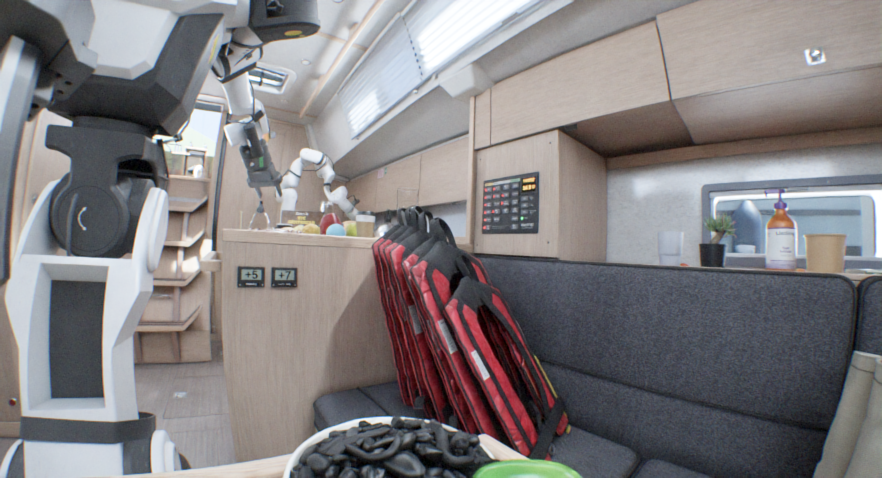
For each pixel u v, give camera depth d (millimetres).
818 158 553
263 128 804
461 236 1841
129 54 238
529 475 82
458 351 578
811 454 294
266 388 751
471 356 548
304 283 827
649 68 662
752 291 449
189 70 313
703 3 530
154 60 263
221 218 2273
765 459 355
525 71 1048
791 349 370
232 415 688
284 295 792
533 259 926
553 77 914
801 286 374
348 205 2067
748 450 386
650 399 580
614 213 1134
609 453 551
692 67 572
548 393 688
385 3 1175
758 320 430
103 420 198
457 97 1239
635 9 653
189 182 2241
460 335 560
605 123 895
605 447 576
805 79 381
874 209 479
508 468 85
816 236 407
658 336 593
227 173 2290
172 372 1541
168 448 257
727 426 434
